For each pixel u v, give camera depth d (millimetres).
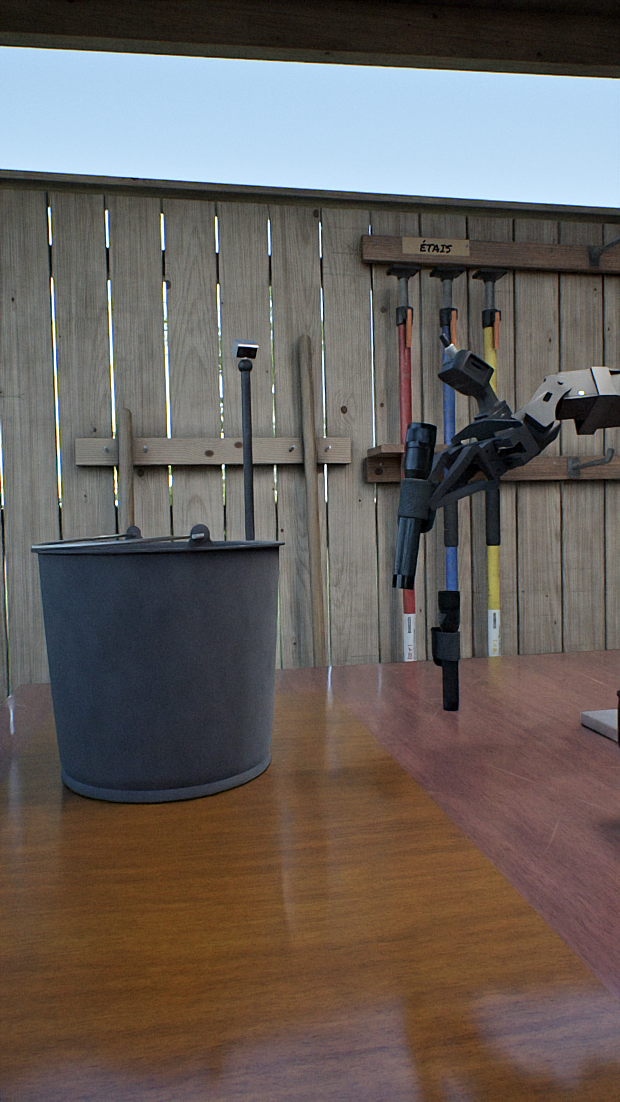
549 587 2174
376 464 2020
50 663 795
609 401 817
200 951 487
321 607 1911
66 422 1901
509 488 2140
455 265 2059
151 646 728
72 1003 437
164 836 668
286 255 1995
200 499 1973
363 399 2049
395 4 2078
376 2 2067
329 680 1310
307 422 1944
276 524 2034
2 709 1157
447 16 2107
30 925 524
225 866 606
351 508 2053
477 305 2102
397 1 2074
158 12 1958
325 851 629
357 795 756
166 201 1930
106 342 1913
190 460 1917
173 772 746
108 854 634
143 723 736
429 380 2083
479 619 2136
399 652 2094
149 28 1955
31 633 1903
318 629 1903
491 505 1988
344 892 559
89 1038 407
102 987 451
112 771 748
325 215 2011
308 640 2043
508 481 2139
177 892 565
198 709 747
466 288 2095
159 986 451
